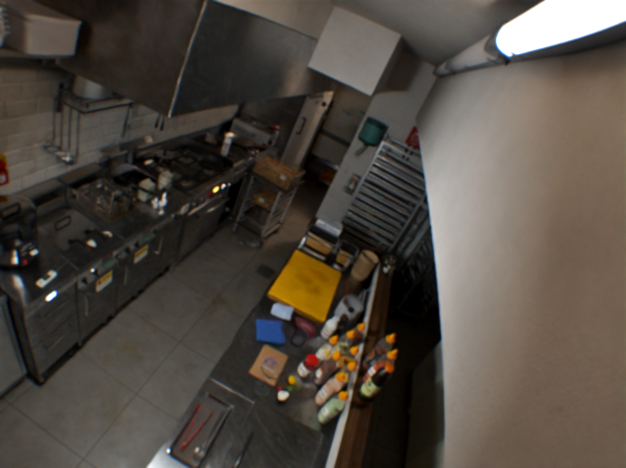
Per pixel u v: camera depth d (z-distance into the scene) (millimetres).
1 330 1350
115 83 1243
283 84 2264
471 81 1280
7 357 1452
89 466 1543
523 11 651
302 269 2510
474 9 845
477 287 469
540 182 418
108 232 1961
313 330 1981
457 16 1022
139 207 2319
